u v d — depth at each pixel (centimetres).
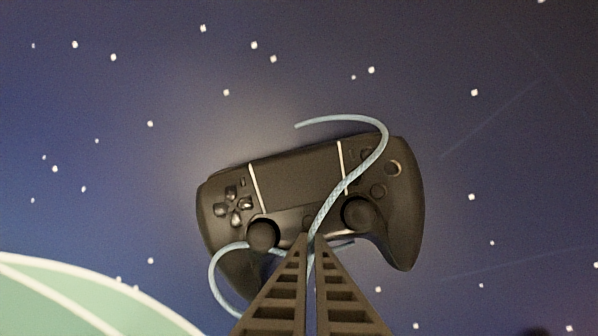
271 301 8.1
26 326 22.8
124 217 21.2
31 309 22.6
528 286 19.6
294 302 8.1
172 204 20.8
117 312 22.1
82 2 19.7
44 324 22.7
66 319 22.5
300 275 9.5
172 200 20.8
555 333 19.8
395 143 15.3
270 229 14.5
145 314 21.9
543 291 19.6
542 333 19.9
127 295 21.9
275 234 14.7
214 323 21.6
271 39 19.1
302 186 15.4
